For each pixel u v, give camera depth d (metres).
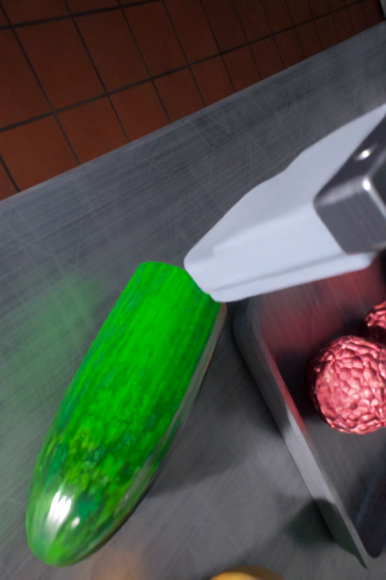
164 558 0.273
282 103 0.421
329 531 0.382
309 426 0.377
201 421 0.306
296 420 0.329
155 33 1.731
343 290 0.441
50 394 0.239
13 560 0.218
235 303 0.344
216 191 0.346
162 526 0.275
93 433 0.206
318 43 2.549
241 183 0.367
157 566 0.269
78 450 0.204
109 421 0.208
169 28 1.784
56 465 0.205
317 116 0.459
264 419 0.348
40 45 1.403
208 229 0.335
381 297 0.491
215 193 0.345
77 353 0.252
